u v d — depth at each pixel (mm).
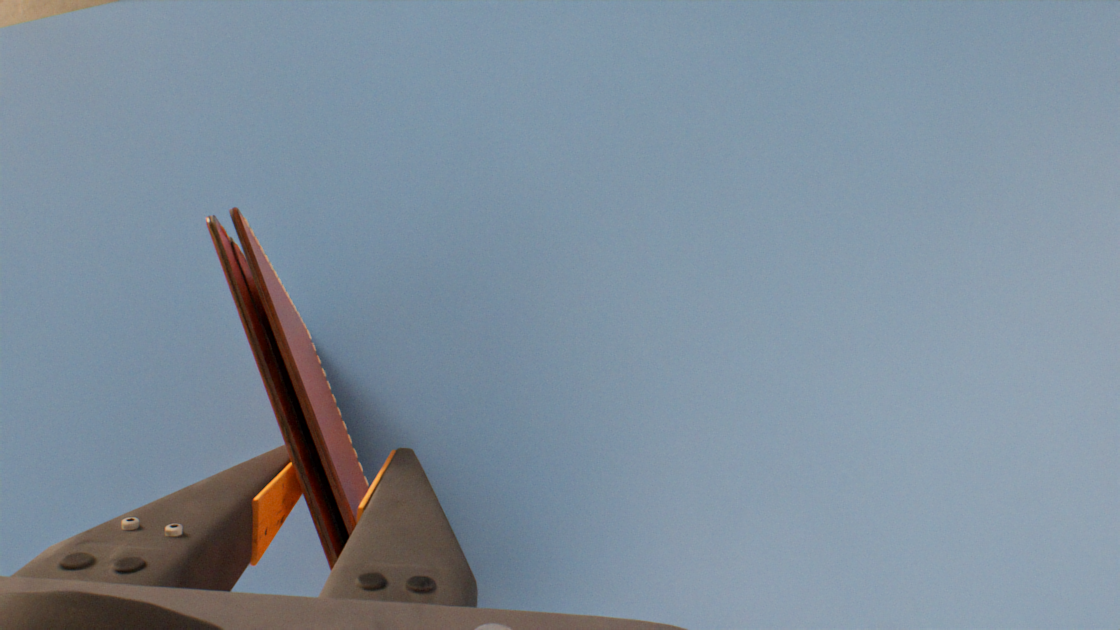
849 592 252
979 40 351
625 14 339
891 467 269
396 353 270
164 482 247
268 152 297
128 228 279
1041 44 354
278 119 303
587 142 311
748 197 308
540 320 279
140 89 303
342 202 291
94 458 248
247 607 99
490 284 283
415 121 308
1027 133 333
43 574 111
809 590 251
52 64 304
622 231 297
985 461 273
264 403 259
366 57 318
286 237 283
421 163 301
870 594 252
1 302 265
